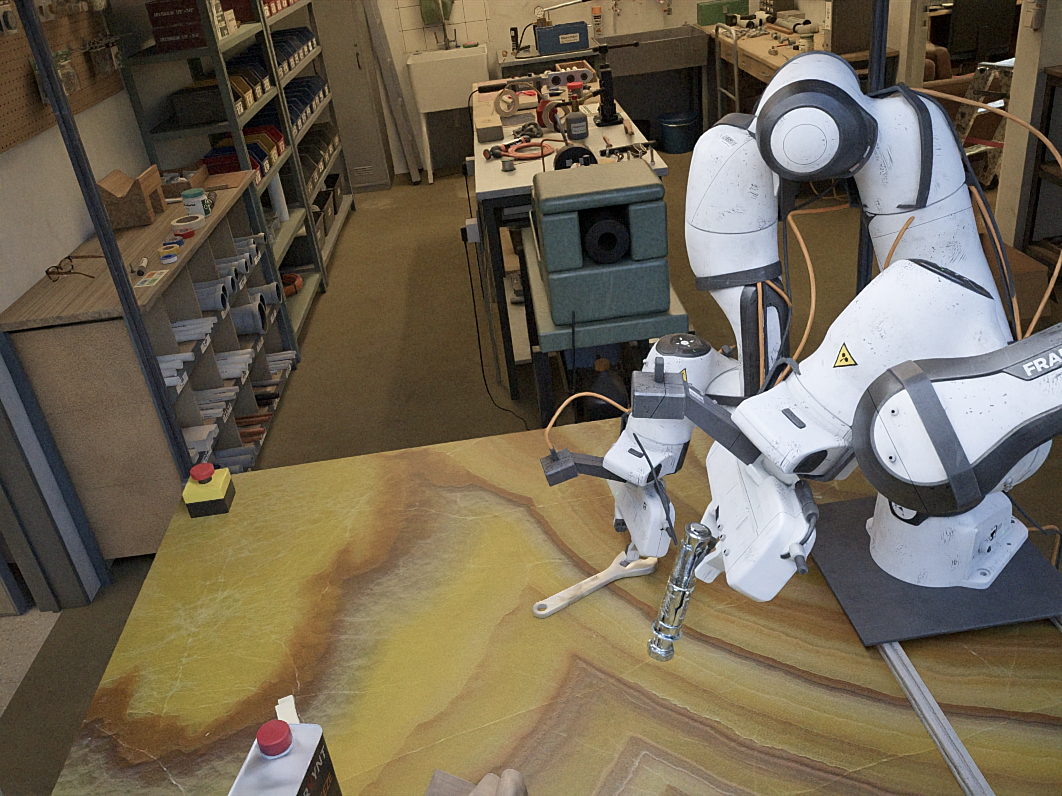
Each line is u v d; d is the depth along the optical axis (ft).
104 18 11.417
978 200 3.353
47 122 9.455
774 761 3.405
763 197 3.467
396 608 4.413
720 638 3.987
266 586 4.682
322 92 18.767
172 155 13.162
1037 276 11.459
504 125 13.541
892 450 1.929
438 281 16.093
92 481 8.924
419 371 12.995
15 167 8.861
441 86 20.831
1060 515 8.624
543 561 4.595
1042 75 12.057
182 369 9.046
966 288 2.147
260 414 11.578
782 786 3.308
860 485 4.839
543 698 3.806
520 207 10.847
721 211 3.483
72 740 7.601
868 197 3.360
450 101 21.017
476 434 11.245
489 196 10.568
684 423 3.947
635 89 22.645
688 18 21.943
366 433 11.594
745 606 4.143
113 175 10.472
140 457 8.829
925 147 3.150
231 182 11.634
